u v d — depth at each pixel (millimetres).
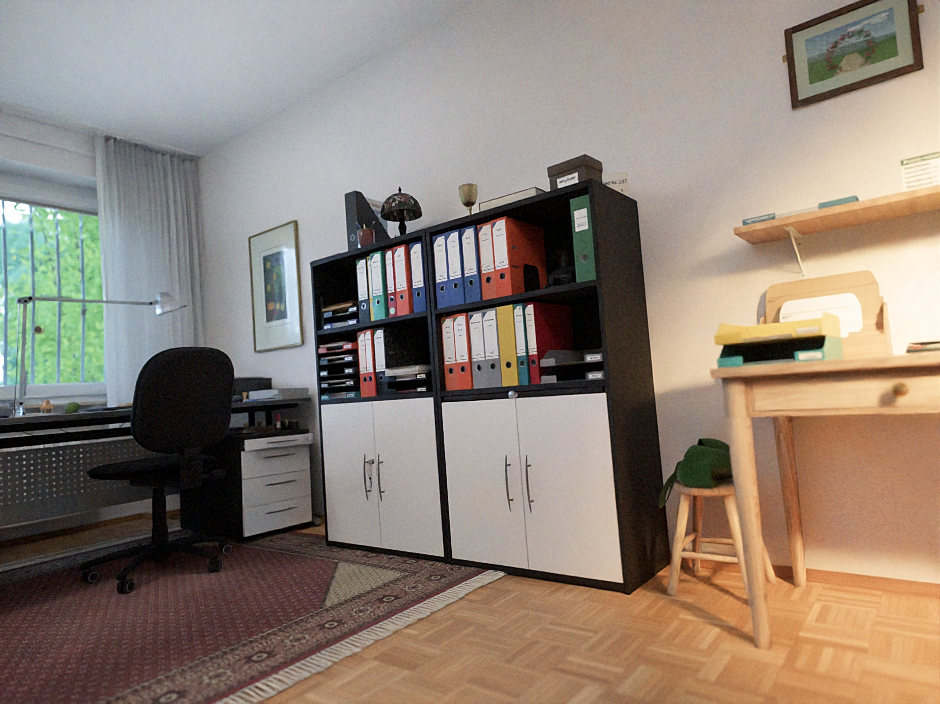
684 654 1595
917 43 1899
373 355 2853
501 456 2375
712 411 2277
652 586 2121
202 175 4550
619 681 1477
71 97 3621
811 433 2079
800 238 2098
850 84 2004
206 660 1763
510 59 2850
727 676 1467
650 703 1370
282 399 3517
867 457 1982
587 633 1767
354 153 3515
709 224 2289
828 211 1835
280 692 1551
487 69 2932
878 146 1971
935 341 1720
